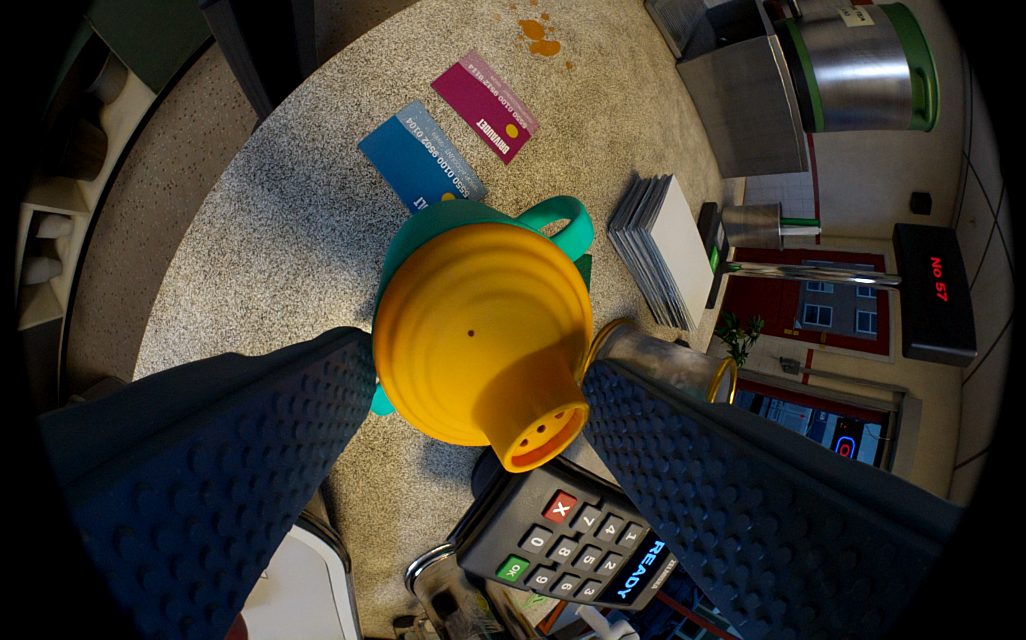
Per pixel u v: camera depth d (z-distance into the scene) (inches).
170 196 19.47
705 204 16.07
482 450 8.73
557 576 4.81
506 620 5.44
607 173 10.88
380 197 6.62
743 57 10.61
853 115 7.33
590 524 5.11
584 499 5.33
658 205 9.54
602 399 2.79
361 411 2.47
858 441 29.51
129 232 14.41
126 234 13.97
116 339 12.48
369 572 6.48
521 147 8.62
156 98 12.75
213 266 4.31
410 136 6.78
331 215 5.99
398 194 6.79
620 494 6.59
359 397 2.42
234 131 24.85
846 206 53.46
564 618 37.26
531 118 8.72
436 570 7.16
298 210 5.51
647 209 9.87
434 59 6.86
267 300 5.22
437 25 6.71
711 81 13.55
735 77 12.06
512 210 8.69
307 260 5.75
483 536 4.75
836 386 45.33
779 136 12.54
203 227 4.05
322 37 29.59
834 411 43.36
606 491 6.23
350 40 32.32
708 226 14.98
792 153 12.52
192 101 18.75
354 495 6.44
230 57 10.31
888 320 35.34
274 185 5.09
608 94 10.79
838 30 4.95
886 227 40.26
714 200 17.72
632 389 2.29
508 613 5.77
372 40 5.80
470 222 2.70
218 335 4.44
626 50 11.52
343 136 5.90
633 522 5.39
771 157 14.15
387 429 7.03
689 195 15.14
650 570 5.21
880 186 36.27
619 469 2.23
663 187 10.03
